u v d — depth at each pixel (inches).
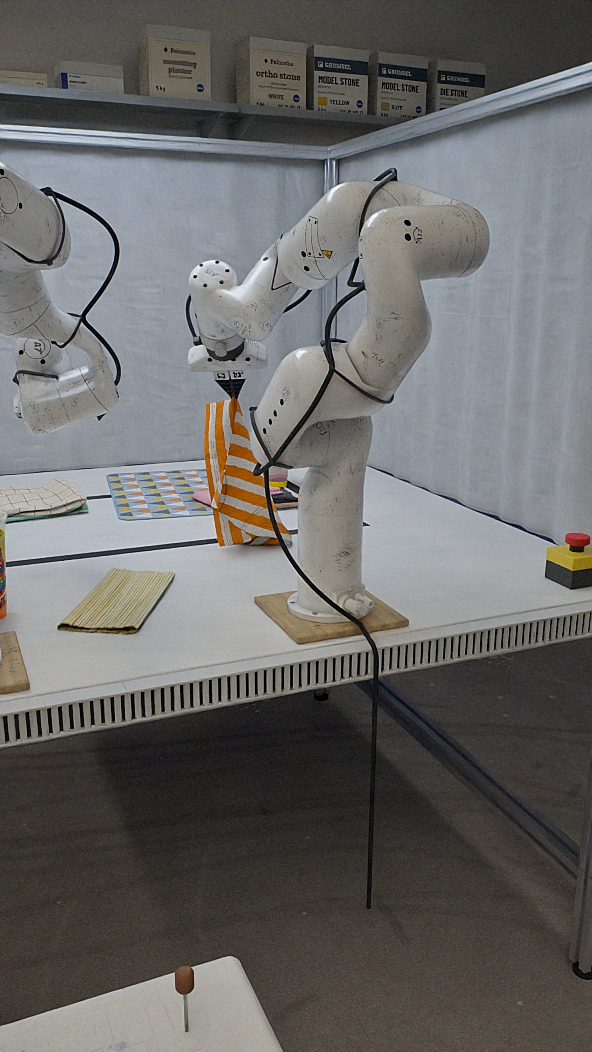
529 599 53.71
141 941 67.83
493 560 61.17
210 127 111.48
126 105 107.69
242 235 90.62
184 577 57.41
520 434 68.42
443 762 79.56
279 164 90.19
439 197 41.98
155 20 109.96
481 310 70.67
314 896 72.87
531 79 132.82
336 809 84.86
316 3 117.26
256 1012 20.68
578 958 64.82
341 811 84.54
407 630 48.91
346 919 70.26
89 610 50.75
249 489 61.79
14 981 63.92
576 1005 62.01
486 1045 58.73
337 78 113.65
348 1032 59.70
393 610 50.62
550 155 61.62
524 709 104.83
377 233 37.57
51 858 77.51
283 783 89.21
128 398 90.42
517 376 67.63
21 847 78.99
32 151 80.78
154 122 113.04
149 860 77.29
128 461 92.09
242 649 46.26
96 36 107.79
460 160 71.68
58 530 68.03
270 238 91.82
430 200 42.24
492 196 67.92
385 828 81.95
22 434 87.05
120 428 90.69
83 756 94.10
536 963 65.81
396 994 62.90
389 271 37.71
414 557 61.76
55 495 74.48
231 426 60.86
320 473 48.09
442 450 78.75
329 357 41.06
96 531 67.80
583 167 58.88
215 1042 19.85
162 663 44.54
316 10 117.50
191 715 103.05
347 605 48.19
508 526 69.67
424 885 74.25
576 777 90.51
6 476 86.55
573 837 80.74
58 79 102.46
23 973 64.66
